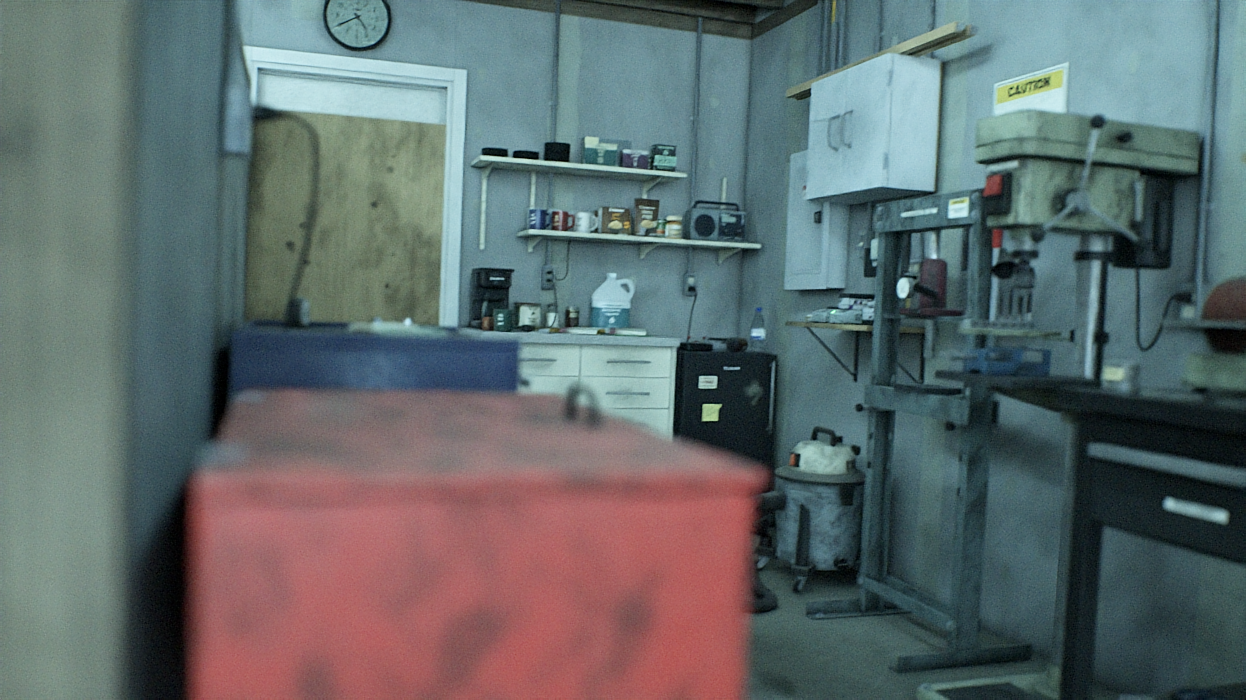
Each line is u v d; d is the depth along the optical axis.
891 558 3.849
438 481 0.811
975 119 3.433
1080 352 2.537
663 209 5.064
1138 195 2.451
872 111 3.608
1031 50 3.172
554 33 4.835
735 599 0.906
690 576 0.890
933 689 2.611
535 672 0.850
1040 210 2.392
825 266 4.198
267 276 2.530
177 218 1.034
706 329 5.176
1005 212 2.406
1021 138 2.429
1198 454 1.780
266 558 0.775
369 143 2.590
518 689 0.846
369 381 1.592
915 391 3.105
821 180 3.949
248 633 0.774
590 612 0.862
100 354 0.694
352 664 0.800
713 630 0.901
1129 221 2.472
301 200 2.545
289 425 1.085
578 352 4.381
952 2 3.566
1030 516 3.127
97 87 0.683
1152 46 2.711
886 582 3.418
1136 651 2.711
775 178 4.870
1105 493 1.984
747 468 0.923
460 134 4.705
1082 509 2.039
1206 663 2.496
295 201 2.541
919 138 3.575
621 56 4.949
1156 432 1.871
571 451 0.984
